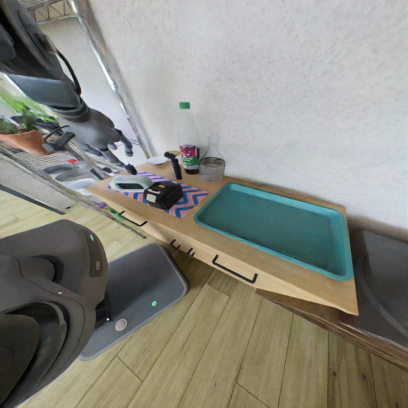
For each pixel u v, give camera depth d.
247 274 0.437
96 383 0.568
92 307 0.179
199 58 0.303
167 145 0.594
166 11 0.266
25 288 0.169
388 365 0.619
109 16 0.313
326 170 0.379
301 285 0.261
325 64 0.234
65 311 0.151
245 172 0.520
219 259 0.442
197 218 0.350
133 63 0.375
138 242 1.063
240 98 0.330
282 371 0.601
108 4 0.296
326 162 0.362
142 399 0.541
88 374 0.584
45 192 1.107
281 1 0.205
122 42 0.345
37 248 0.281
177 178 0.522
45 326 0.128
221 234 0.345
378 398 0.554
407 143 0.267
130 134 0.648
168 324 0.709
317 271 0.256
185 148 0.440
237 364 0.613
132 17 0.296
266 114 0.333
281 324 0.718
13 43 0.122
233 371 0.598
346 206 0.445
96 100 0.561
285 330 0.701
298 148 0.364
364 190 0.377
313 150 0.352
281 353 0.641
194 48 0.293
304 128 0.322
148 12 0.279
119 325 0.534
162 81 0.380
